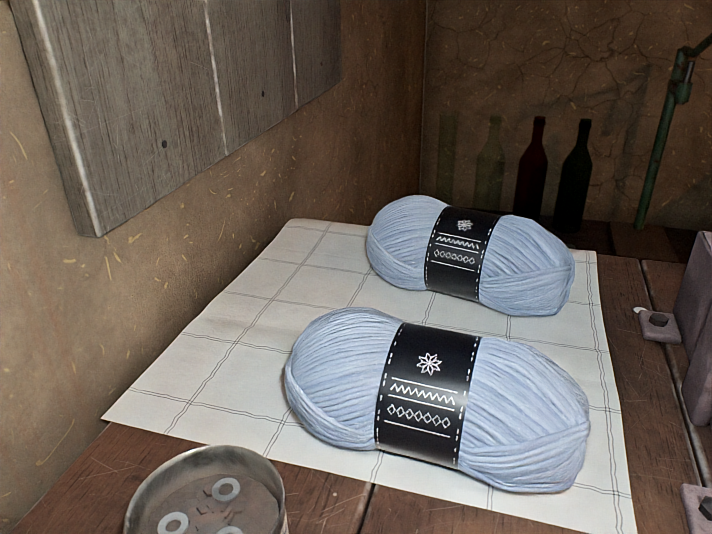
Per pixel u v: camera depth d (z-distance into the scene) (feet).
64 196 1.224
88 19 1.133
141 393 1.431
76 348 1.319
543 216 5.297
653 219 5.129
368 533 1.079
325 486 1.175
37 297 1.188
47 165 1.169
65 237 1.241
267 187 2.223
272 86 1.979
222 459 1.110
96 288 1.358
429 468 1.207
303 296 1.817
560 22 4.588
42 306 1.204
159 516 1.041
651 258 4.419
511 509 1.116
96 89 1.179
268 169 2.211
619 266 1.956
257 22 1.813
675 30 4.384
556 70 4.769
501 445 1.023
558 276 1.544
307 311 1.734
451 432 1.051
